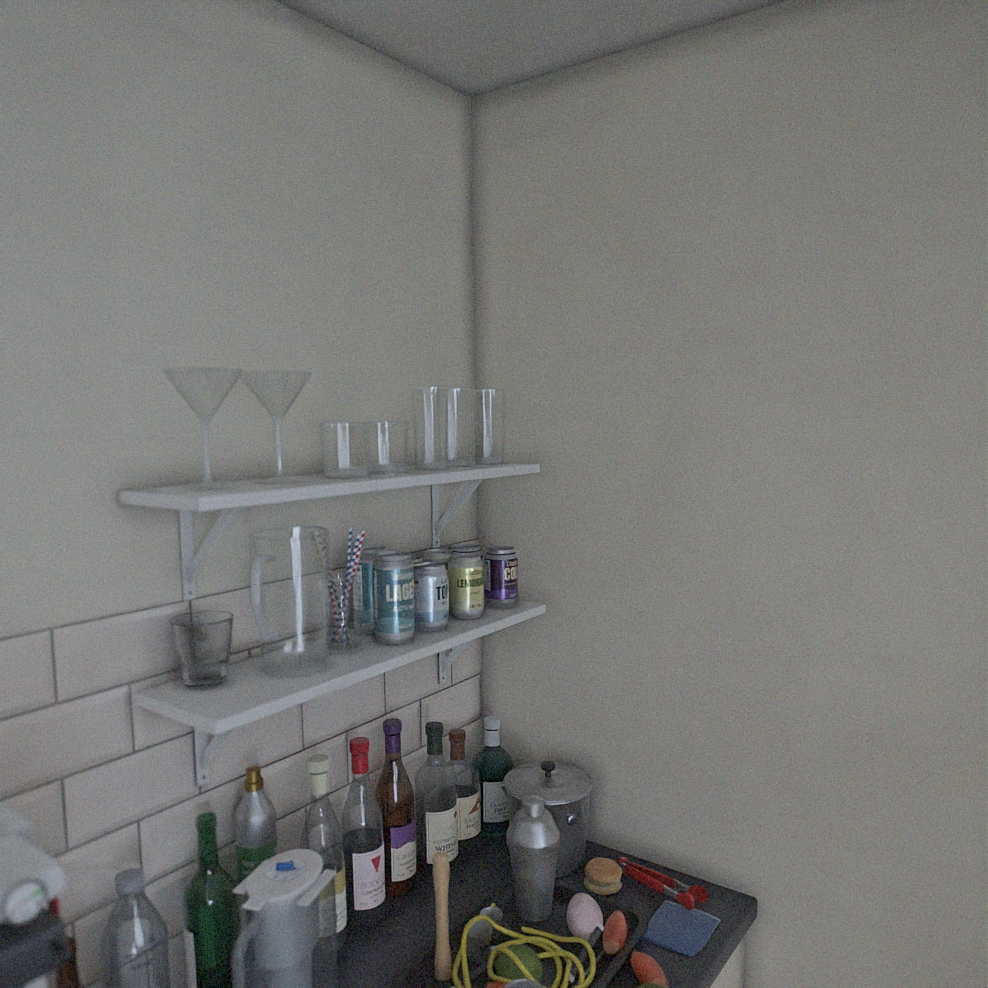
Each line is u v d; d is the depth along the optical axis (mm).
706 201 1383
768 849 1411
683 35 1382
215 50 1180
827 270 1276
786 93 1290
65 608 1042
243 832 1189
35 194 989
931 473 1211
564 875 1505
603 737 1595
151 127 1106
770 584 1372
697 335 1413
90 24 1032
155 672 1143
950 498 1199
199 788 1211
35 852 749
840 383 1278
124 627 1100
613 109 1472
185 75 1143
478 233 1677
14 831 797
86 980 1077
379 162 1459
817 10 1252
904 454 1231
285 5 1273
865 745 1300
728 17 1331
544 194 1574
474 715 1752
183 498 998
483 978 1230
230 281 1220
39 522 1011
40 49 985
